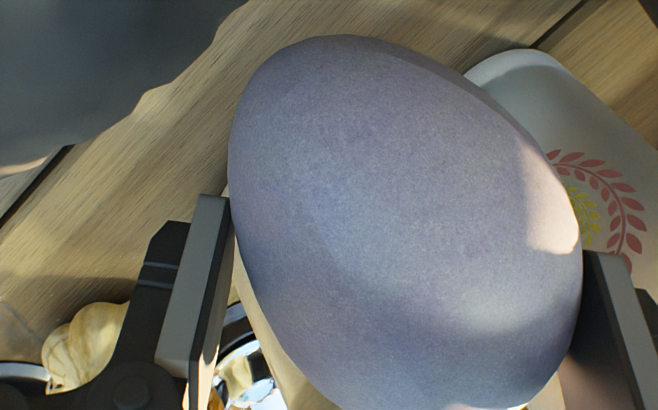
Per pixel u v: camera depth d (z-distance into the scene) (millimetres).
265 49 249
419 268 105
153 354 108
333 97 107
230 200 122
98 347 274
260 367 318
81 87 150
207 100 257
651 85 306
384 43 117
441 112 109
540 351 115
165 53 158
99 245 288
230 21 240
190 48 164
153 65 159
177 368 104
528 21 269
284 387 227
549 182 118
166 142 264
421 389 112
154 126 259
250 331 325
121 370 99
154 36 149
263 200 111
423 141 106
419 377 111
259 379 315
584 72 292
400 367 110
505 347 111
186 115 259
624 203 202
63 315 309
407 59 115
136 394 95
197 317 109
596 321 124
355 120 105
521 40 274
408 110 107
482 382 113
